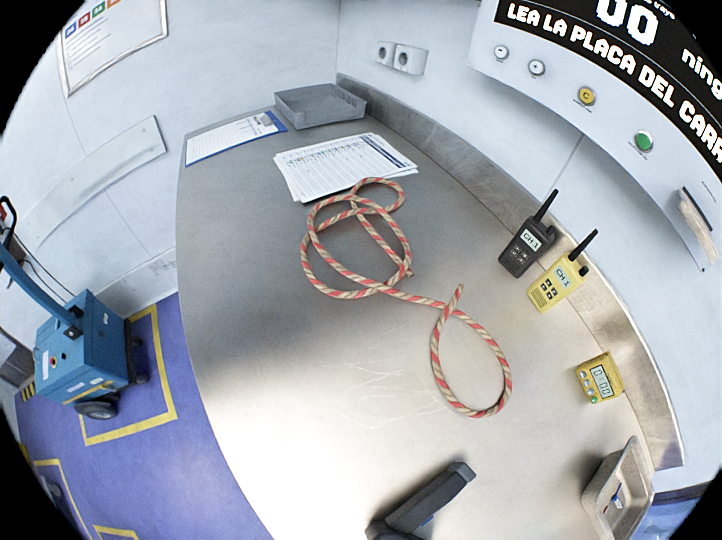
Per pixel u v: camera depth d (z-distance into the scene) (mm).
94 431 588
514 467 243
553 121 320
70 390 427
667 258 207
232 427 247
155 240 956
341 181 516
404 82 591
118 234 769
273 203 468
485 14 229
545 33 178
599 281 334
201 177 508
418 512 183
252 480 212
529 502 206
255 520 654
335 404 287
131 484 515
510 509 203
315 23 620
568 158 331
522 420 284
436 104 544
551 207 409
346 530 189
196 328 313
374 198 501
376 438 267
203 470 745
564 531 155
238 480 207
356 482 231
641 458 161
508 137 425
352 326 349
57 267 525
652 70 78
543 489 215
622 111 157
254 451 235
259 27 532
